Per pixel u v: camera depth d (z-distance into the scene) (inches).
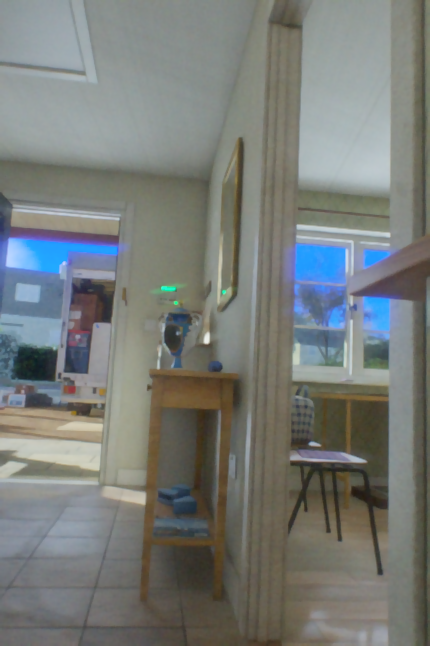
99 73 108.13
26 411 449.64
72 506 118.74
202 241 158.23
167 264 155.93
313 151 138.00
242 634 59.82
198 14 89.51
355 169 147.66
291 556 90.70
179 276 155.90
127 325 152.03
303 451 98.57
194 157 145.36
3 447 212.28
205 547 93.25
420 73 26.64
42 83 112.88
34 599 67.63
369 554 94.27
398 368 26.03
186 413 114.71
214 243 127.80
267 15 70.95
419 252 15.45
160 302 153.17
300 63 70.39
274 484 62.15
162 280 155.10
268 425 62.53
